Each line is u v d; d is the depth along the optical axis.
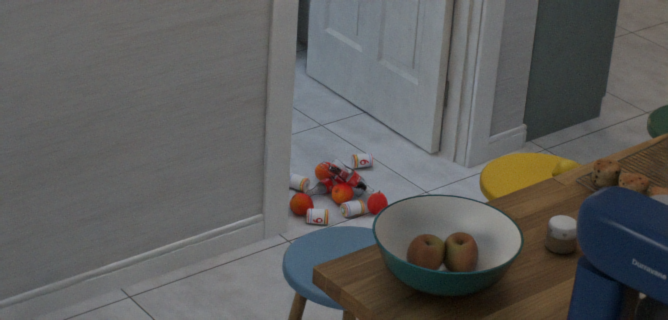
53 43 3.707
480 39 4.789
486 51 4.820
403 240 2.728
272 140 4.349
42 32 3.670
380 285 2.660
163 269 4.287
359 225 4.625
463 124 4.969
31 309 4.017
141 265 4.222
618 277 2.274
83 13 3.729
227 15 4.051
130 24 3.844
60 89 3.784
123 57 3.876
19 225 3.884
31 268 3.973
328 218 4.590
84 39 3.767
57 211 3.950
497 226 2.714
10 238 3.882
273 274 4.332
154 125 4.048
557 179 3.076
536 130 5.243
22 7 3.598
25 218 3.887
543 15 4.990
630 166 3.152
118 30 3.827
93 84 3.849
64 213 3.969
